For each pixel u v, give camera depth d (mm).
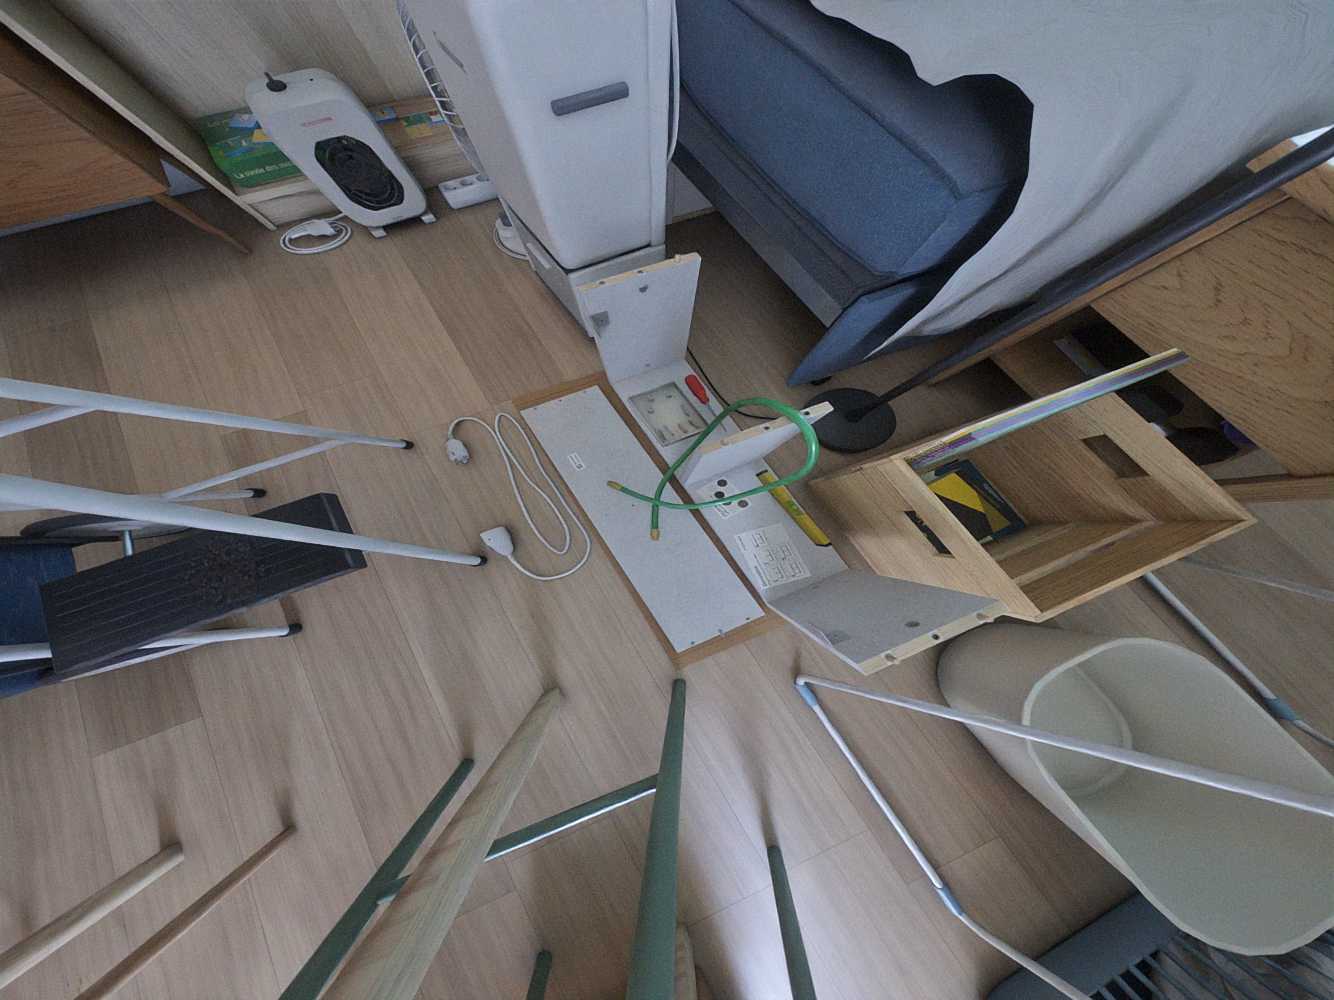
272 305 733
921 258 345
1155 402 483
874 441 633
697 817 503
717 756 523
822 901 479
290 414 667
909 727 535
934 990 455
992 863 492
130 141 585
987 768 522
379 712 535
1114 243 412
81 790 505
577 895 478
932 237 318
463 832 284
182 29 610
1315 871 375
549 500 619
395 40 704
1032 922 475
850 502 536
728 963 461
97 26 580
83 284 743
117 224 788
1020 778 470
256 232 785
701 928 470
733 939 467
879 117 291
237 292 741
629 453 630
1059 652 435
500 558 598
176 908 471
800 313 739
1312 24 250
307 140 598
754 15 330
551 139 332
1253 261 332
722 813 504
